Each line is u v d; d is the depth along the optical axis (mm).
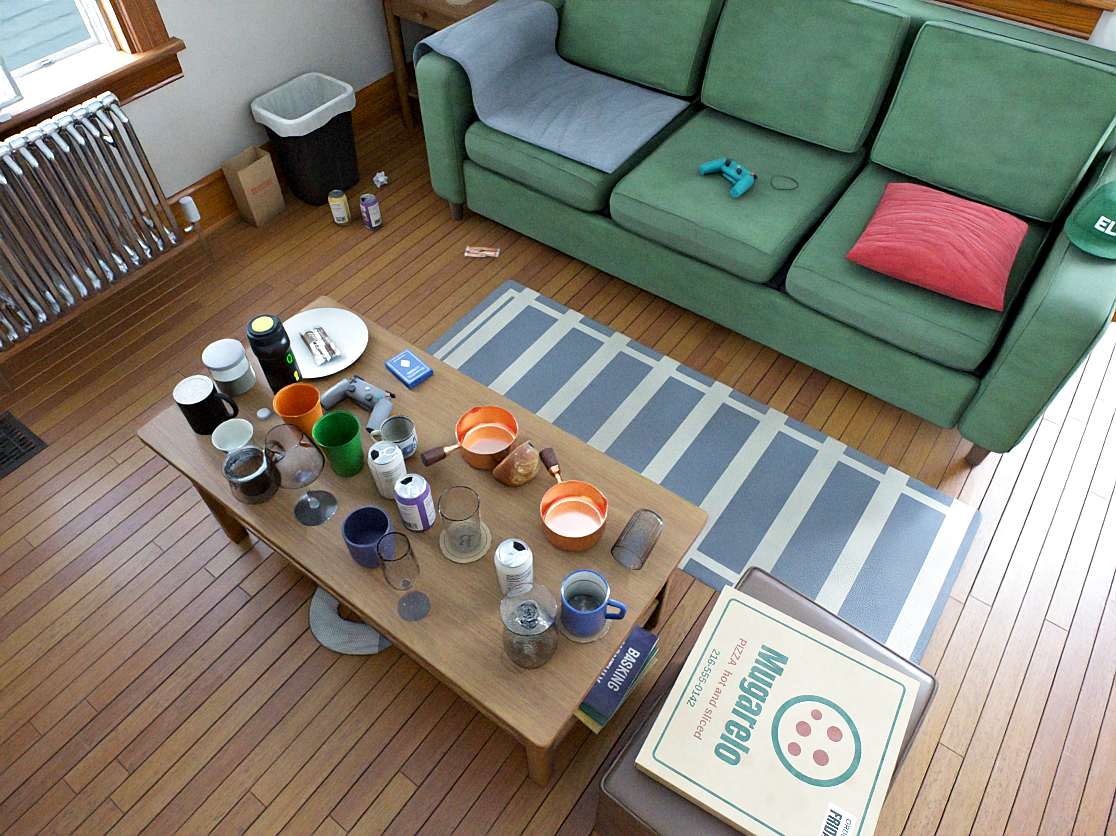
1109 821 1530
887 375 2042
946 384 1948
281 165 2800
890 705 1268
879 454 2127
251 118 2719
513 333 2426
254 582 1880
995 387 1845
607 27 2478
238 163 2685
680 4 2316
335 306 1855
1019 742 1630
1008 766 1599
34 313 2385
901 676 1300
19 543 1951
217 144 2656
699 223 2103
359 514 1387
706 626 1359
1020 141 1969
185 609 1834
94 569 1903
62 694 1703
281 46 2682
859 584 1865
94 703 1690
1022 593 1853
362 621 1815
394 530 1454
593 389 2274
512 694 1255
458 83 2346
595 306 2513
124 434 2178
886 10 2031
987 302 1788
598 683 1559
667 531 1451
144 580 1884
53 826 1531
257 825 1534
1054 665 1738
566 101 2474
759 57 2251
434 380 1699
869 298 1913
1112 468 2090
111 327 2460
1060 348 1680
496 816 1545
